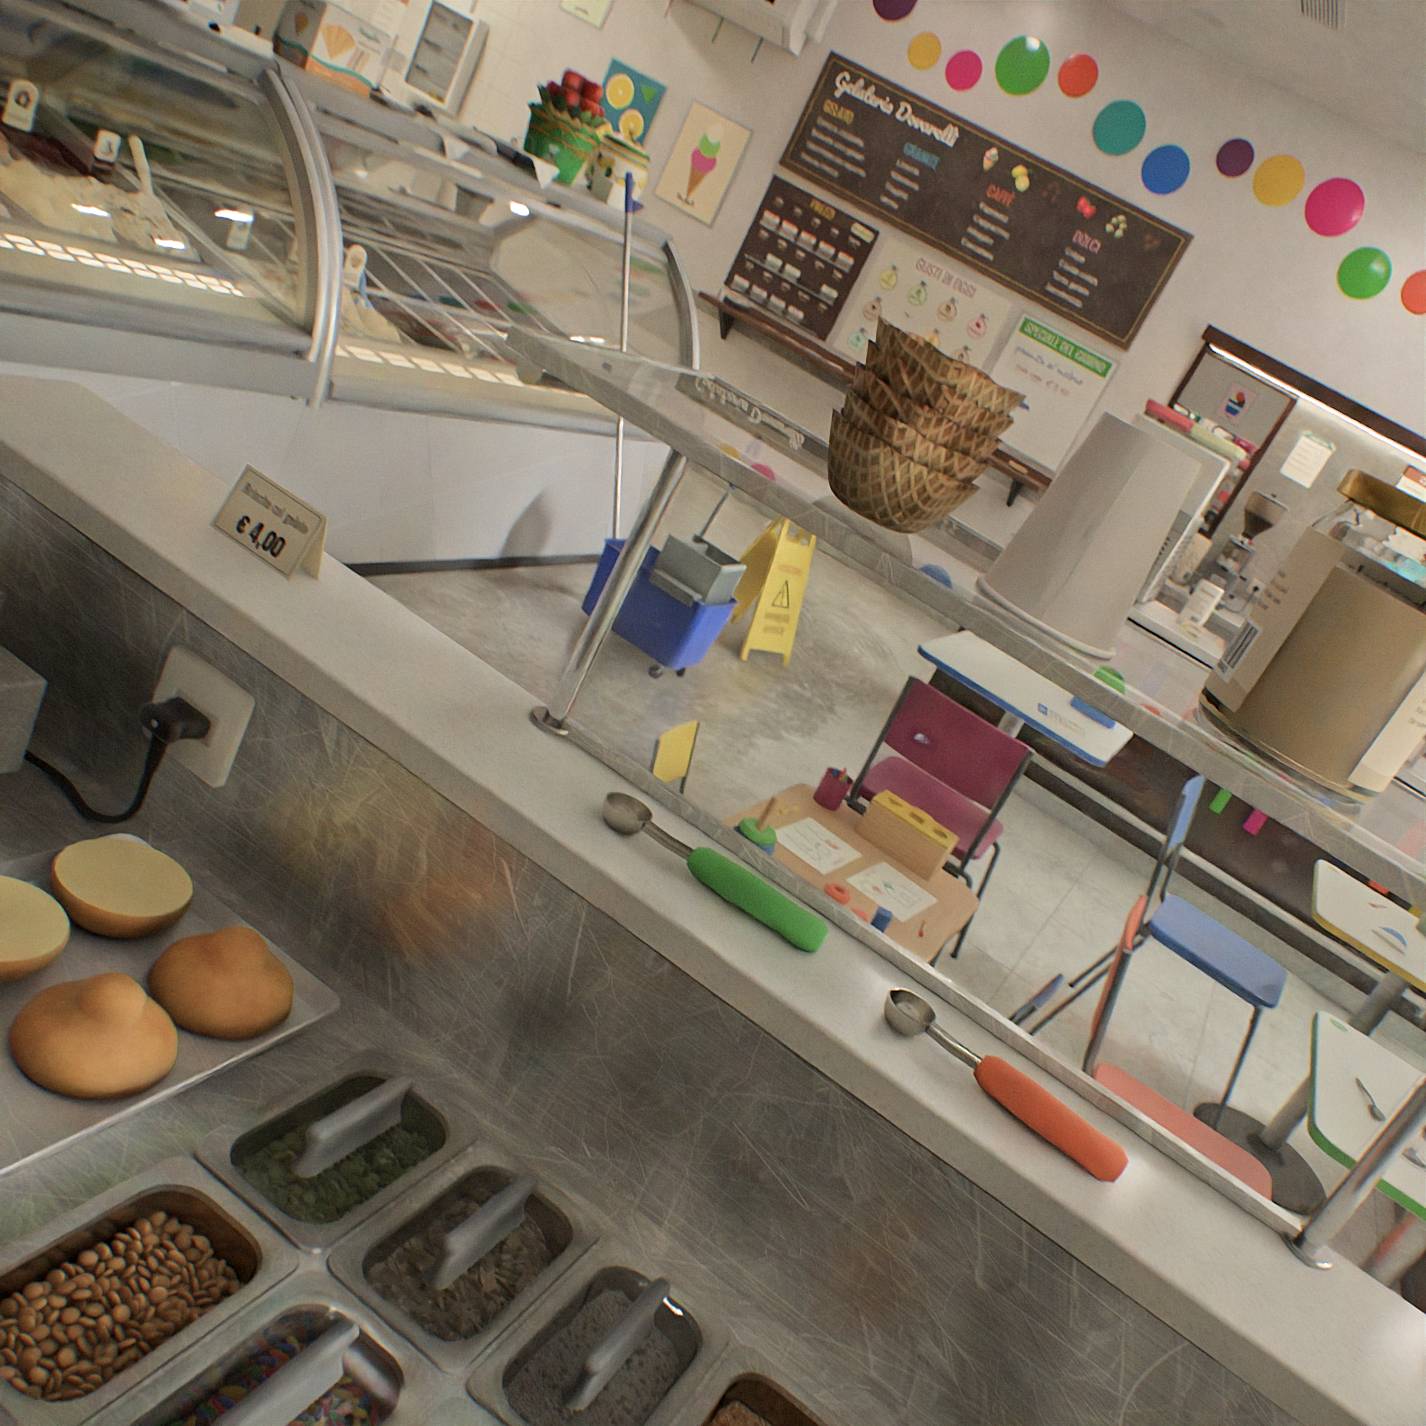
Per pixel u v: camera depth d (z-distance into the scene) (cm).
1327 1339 83.7
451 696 103.7
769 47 765.3
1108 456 70.8
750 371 802.9
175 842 107.5
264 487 108.9
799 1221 91.6
